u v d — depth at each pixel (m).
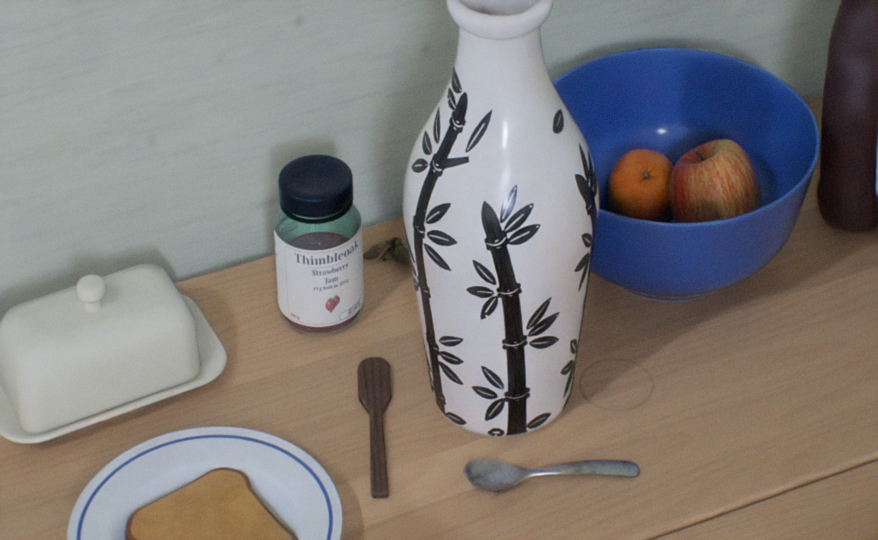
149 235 1.986
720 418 1.839
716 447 1.813
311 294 1.903
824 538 1.735
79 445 1.829
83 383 1.828
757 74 2.015
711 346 1.907
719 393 1.862
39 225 1.938
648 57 2.041
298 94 1.985
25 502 1.780
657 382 1.874
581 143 1.757
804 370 1.882
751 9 2.144
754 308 1.944
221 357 1.880
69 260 1.964
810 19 2.177
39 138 1.903
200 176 1.981
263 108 1.977
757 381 1.873
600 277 1.923
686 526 1.754
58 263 1.961
